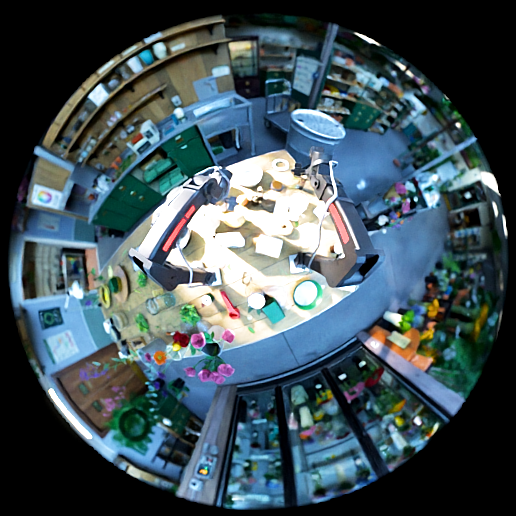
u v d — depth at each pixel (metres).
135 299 0.639
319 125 0.678
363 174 1.483
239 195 0.624
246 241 0.619
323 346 1.466
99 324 1.142
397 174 1.447
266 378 1.466
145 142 0.590
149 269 0.156
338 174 1.499
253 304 0.496
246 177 0.621
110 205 0.873
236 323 0.615
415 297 1.394
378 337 1.130
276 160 0.609
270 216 0.618
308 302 0.602
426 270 1.387
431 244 1.376
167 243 0.200
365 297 1.457
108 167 0.645
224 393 1.306
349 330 1.456
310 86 0.649
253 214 0.620
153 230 0.183
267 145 1.539
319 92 0.668
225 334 0.421
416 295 1.393
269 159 0.623
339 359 1.186
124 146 0.600
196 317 0.622
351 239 0.178
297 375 1.308
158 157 0.986
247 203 0.622
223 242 0.495
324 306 0.603
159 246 0.181
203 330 0.620
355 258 0.154
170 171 1.381
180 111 0.533
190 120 0.679
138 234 0.644
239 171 0.606
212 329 0.560
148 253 0.168
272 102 1.564
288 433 0.463
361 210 1.481
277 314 0.533
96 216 0.777
